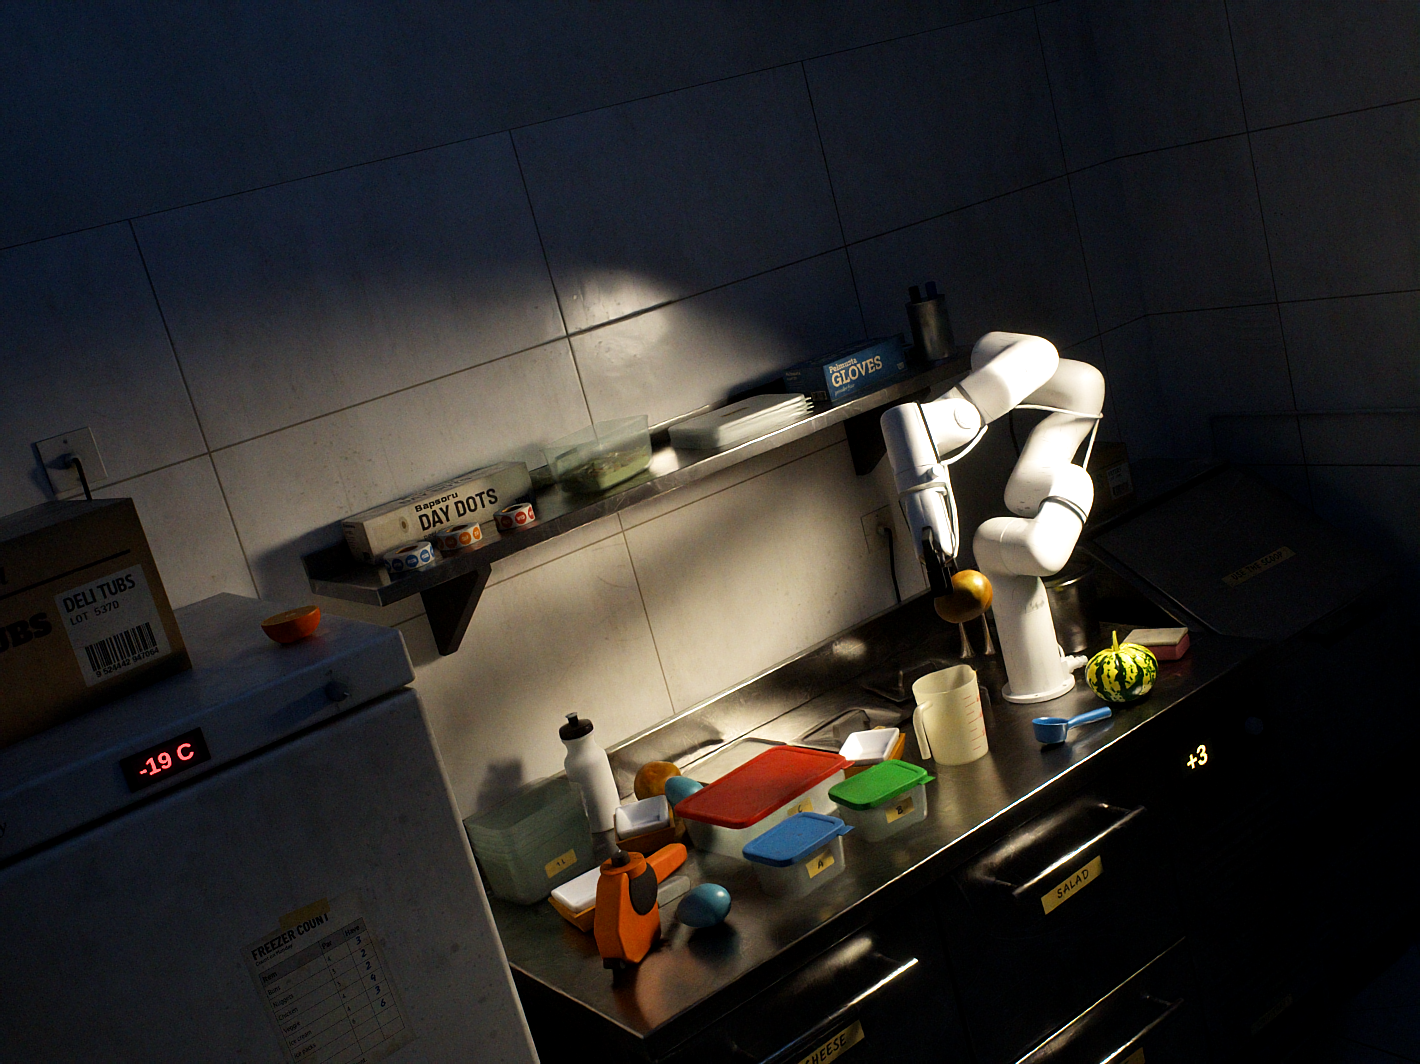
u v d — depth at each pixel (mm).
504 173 2628
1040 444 2706
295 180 2424
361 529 2408
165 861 1704
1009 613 2687
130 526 1881
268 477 2422
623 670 2810
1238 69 3179
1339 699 3028
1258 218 3261
